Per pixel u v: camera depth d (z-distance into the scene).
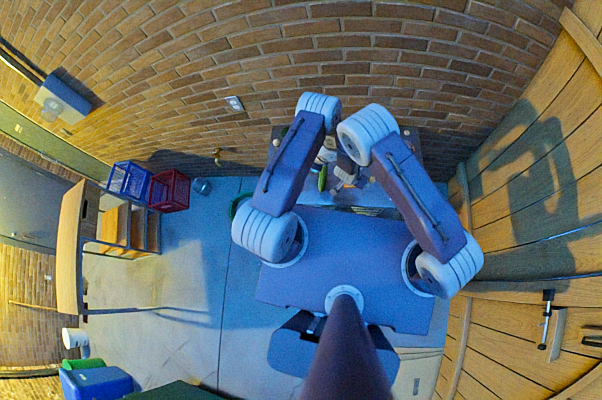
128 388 1.604
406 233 0.480
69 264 1.065
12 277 1.149
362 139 0.328
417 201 0.311
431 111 0.889
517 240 0.677
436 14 0.430
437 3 0.388
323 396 0.067
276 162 0.411
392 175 0.324
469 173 1.170
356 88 0.863
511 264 0.703
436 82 0.712
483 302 0.886
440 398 1.002
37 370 1.011
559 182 0.410
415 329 0.417
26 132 1.071
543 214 0.508
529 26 0.264
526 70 0.435
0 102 0.515
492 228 0.900
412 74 0.712
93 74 0.712
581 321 0.212
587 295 0.200
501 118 0.751
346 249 0.503
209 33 0.625
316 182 1.064
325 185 1.050
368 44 0.630
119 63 0.692
